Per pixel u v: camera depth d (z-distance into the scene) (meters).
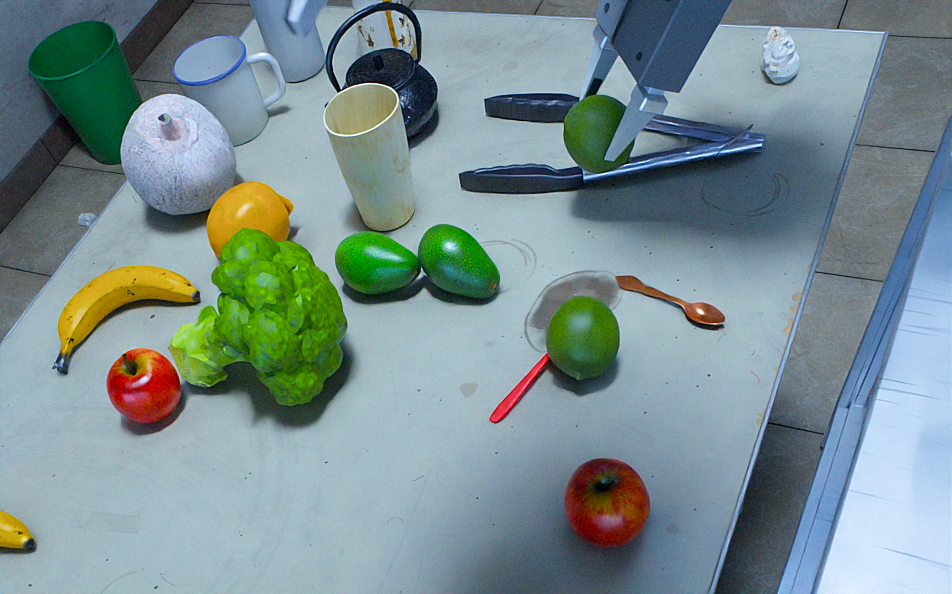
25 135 2.250
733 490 0.639
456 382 0.742
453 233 0.749
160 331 0.849
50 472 0.786
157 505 0.742
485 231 0.825
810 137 0.799
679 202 0.792
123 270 0.846
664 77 0.653
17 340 0.886
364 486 0.708
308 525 0.700
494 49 0.963
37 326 0.890
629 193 0.811
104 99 2.128
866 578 0.567
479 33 0.984
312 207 0.894
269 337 0.667
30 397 0.840
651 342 0.721
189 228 0.918
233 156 0.886
